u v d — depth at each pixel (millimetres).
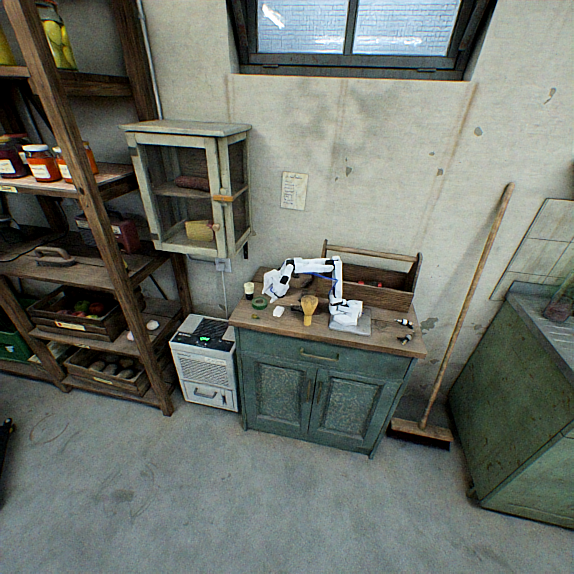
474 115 921
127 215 1422
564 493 1043
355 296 1147
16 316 1341
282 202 1213
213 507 1250
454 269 1230
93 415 1582
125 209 1405
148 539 1153
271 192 1204
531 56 821
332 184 1135
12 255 1278
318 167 1110
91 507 1235
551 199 1000
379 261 1283
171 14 938
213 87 1030
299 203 1200
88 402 1646
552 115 883
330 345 1047
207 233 1182
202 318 1498
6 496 1256
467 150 978
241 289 1540
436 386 1356
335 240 1268
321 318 1083
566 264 1112
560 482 1011
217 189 956
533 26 787
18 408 1600
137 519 1206
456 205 1084
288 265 910
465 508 1281
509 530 1220
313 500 1286
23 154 1039
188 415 1602
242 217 1282
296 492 1309
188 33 957
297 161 1113
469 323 1366
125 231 1254
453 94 903
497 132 934
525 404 1039
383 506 1276
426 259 1231
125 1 897
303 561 1115
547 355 973
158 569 1082
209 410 1632
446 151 993
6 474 1327
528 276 1169
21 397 1657
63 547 1124
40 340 1473
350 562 1118
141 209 1386
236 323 1055
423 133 977
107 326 1321
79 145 815
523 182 998
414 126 971
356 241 1251
